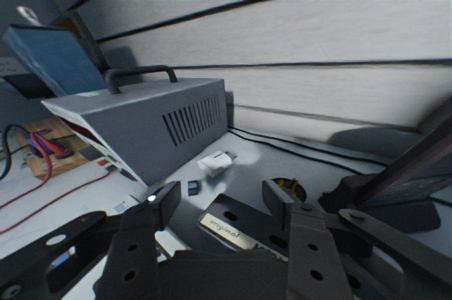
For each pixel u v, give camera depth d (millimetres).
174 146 200
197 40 278
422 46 149
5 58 428
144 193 194
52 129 373
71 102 141
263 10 197
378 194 114
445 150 77
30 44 169
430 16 136
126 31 365
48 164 215
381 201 125
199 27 259
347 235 59
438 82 158
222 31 243
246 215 129
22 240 150
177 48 315
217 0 218
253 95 290
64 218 169
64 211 177
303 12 179
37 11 438
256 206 168
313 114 253
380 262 56
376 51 168
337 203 141
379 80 182
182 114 189
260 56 237
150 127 158
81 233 54
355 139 242
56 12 465
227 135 323
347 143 253
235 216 133
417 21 141
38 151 264
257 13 203
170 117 175
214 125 264
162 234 115
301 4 175
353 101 210
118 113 127
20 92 335
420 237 132
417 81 166
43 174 221
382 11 148
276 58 226
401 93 179
